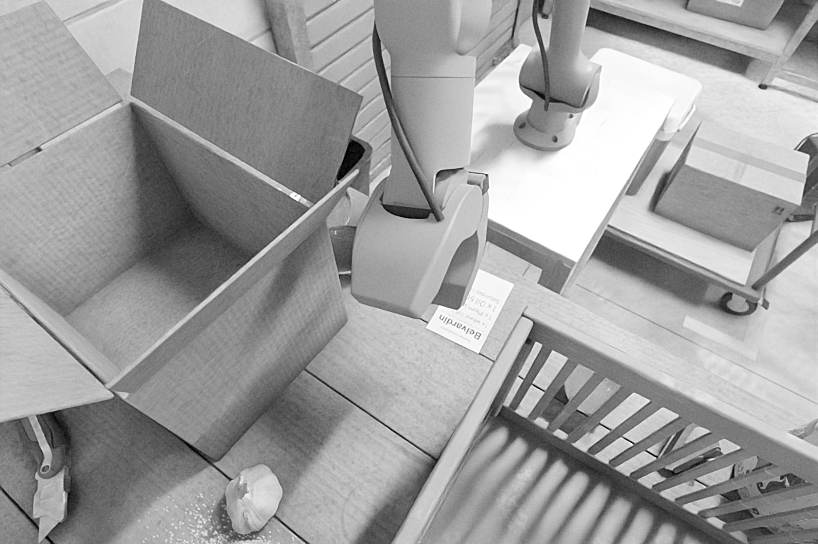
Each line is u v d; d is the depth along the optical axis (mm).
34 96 463
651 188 1703
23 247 502
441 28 303
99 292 607
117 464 491
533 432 508
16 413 268
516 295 624
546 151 772
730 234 1532
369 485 485
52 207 506
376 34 337
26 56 455
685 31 2392
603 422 528
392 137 361
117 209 571
